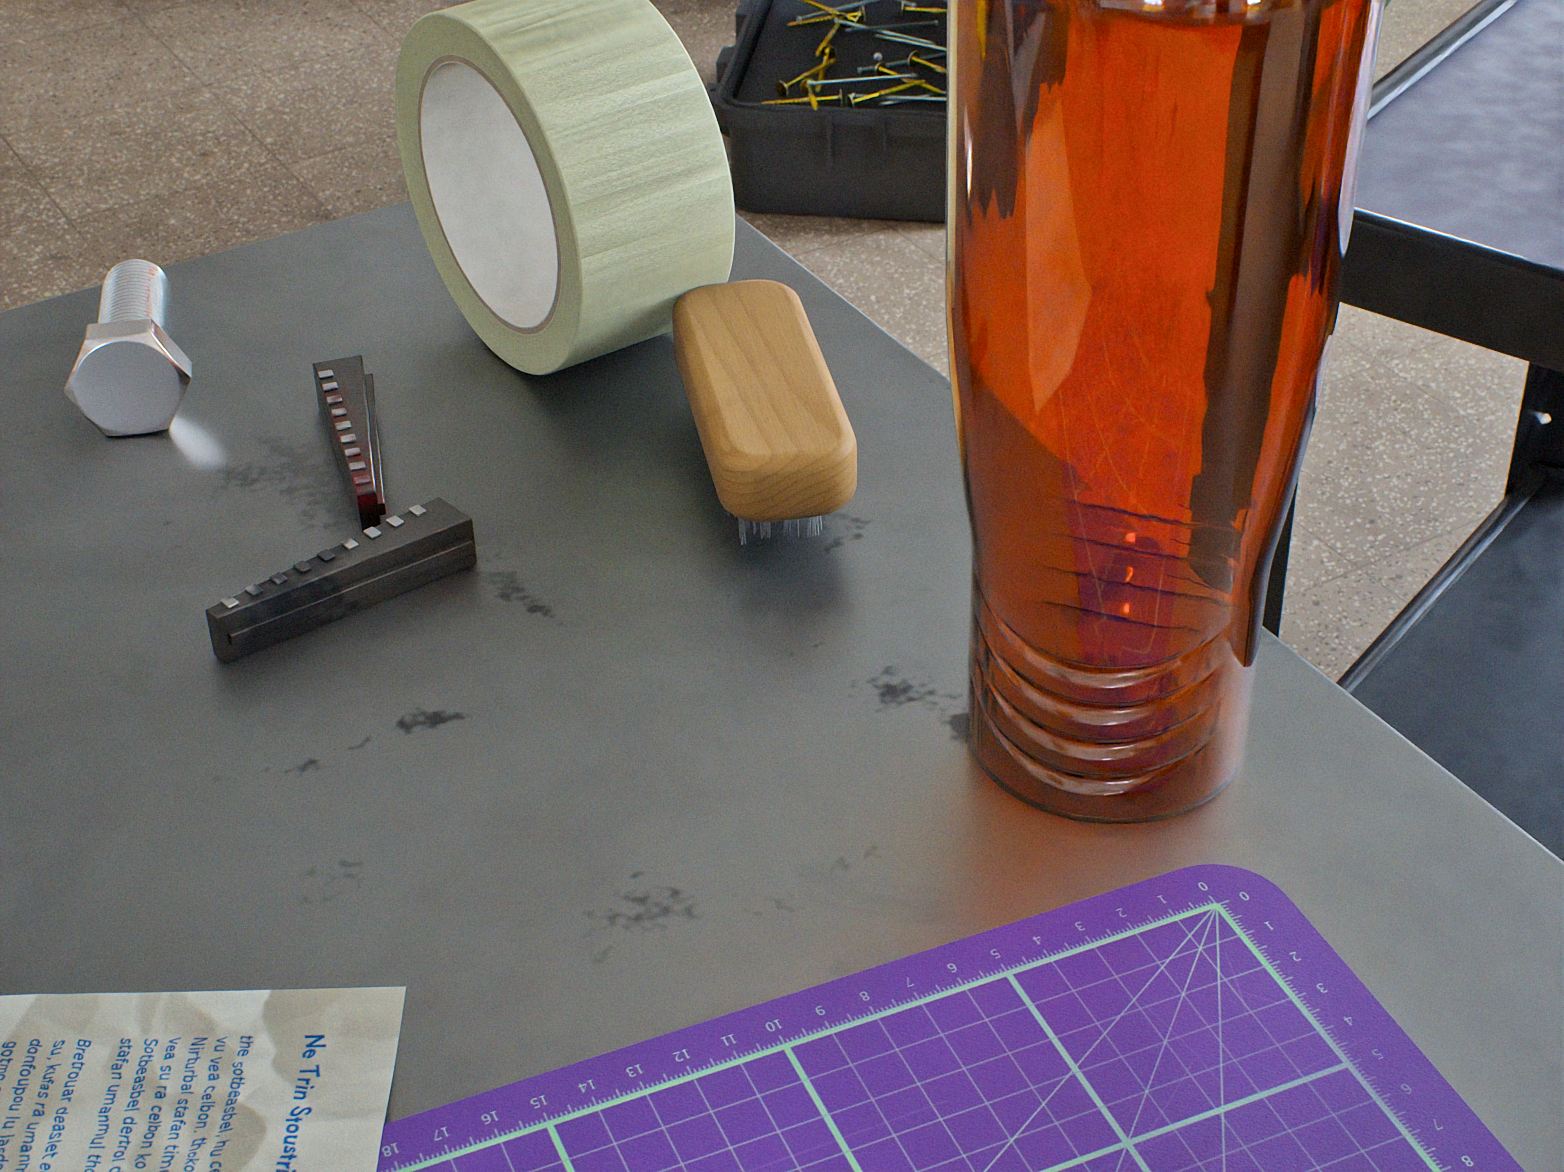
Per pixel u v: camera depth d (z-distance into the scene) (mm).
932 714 583
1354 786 561
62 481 669
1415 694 1704
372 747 576
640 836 550
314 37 3098
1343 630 2081
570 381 707
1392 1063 490
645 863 543
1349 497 2242
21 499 662
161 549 642
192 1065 496
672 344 723
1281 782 562
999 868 540
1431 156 1324
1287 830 549
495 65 651
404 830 553
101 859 546
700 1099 484
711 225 671
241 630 598
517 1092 486
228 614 595
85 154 2840
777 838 549
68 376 678
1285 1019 500
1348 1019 499
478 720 584
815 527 640
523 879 539
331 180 2779
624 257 658
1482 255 1221
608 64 654
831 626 612
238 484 667
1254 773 565
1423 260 1241
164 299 721
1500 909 528
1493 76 1403
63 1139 480
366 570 614
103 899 536
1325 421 2346
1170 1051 493
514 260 726
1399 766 566
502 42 650
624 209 653
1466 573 1817
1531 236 1250
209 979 516
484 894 536
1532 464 1928
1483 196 1286
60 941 526
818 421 625
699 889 536
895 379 706
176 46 3081
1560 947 518
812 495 619
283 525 651
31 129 2895
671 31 665
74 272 2614
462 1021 505
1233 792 560
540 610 619
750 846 547
